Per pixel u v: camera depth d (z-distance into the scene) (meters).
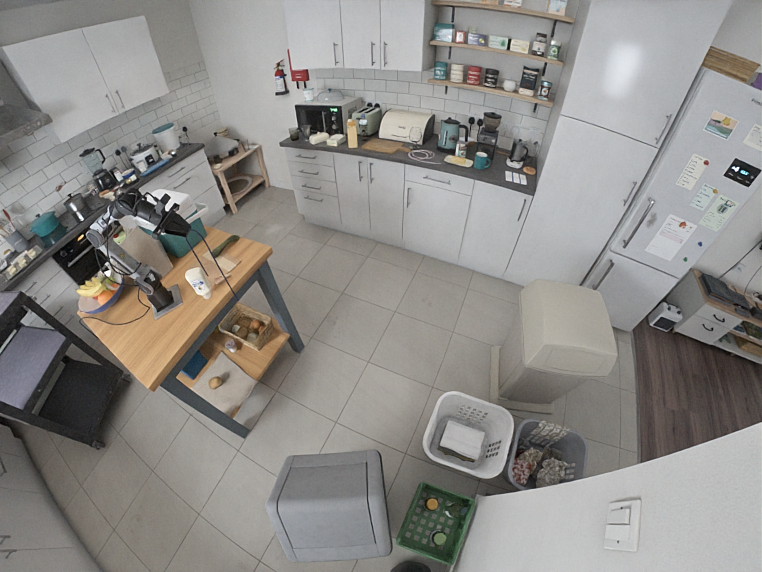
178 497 1.260
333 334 2.035
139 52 1.560
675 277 1.470
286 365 1.870
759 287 1.604
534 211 1.757
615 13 0.810
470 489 1.377
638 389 1.684
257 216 2.989
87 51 1.229
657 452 1.381
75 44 1.141
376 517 0.691
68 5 1.098
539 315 1.238
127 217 1.896
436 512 1.295
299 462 0.887
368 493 0.715
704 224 1.160
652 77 0.914
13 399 0.899
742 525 0.169
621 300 1.799
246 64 2.259
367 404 1.712
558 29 1.285
